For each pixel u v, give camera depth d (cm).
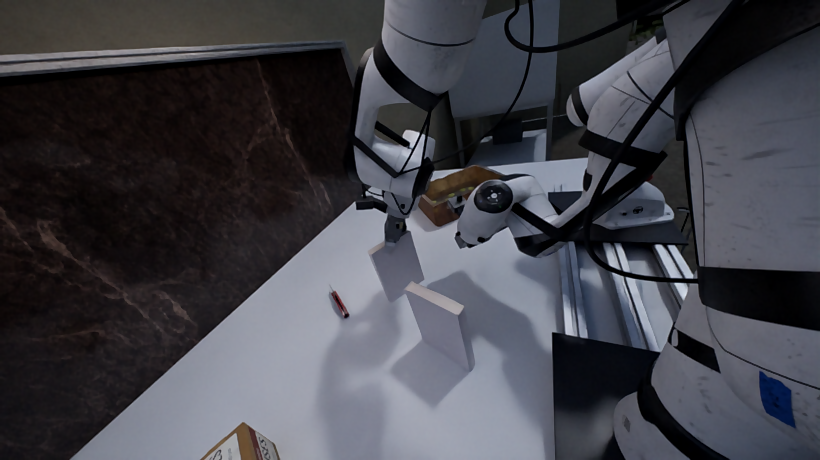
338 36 137.0
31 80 52.8
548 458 38.8
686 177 18.9
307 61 114.9
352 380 57.1
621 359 43.4
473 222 51.3
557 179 109.4
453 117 293.4
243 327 81.1
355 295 80.4
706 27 12.6
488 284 70.4
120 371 65.3
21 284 52.3
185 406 62.3
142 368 68.9
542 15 213.9
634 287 54.4
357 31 150.8
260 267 97.8
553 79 235.4
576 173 109.6
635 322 49.0
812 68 10.5
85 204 59.5
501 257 78.1
